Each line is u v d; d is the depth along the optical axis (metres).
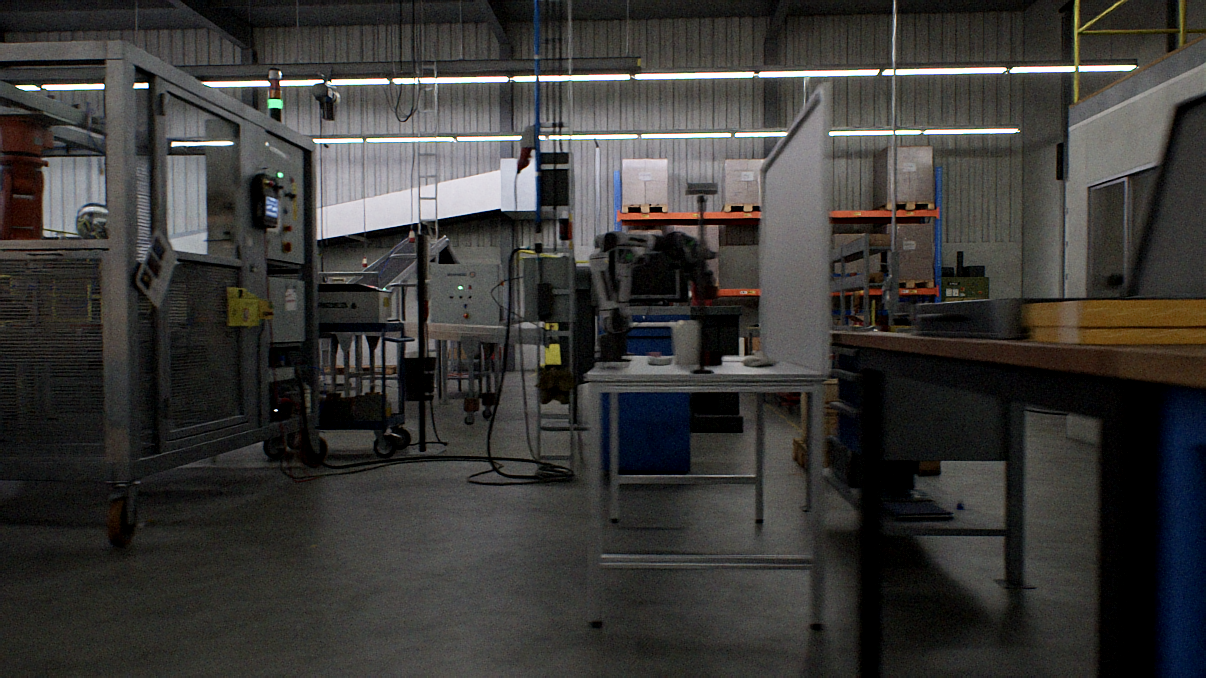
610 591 3.179
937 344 1.312
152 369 4.095
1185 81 5.615
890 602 3.041
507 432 7.807
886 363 1.730
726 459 6.222
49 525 4.261
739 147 17.556
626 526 4.191
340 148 17.986
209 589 3.222
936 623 2.828
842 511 4.502
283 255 5.482
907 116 17.379
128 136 3.849
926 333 1.539
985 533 3.218
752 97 17.512
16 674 2.446
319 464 6.002
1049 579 3.304
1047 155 16.196
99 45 3.821
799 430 7.865
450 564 3.543
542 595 3.135
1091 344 0.943
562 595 3.134
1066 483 5.252
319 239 16.620
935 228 16.055
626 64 10.660
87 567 3.521
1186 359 0.692
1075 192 7.103
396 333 8.419
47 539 3.983
